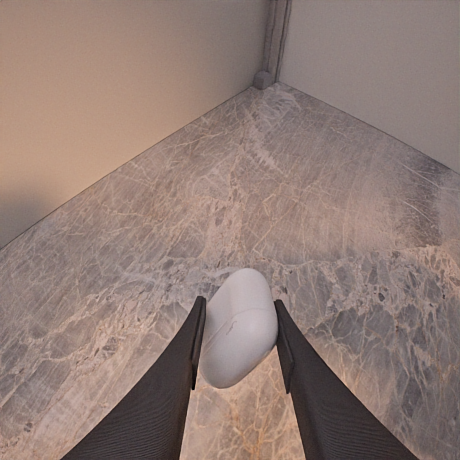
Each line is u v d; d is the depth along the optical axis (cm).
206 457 24.4
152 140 47.2
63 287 33.4
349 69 49.6
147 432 6.2
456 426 25.3
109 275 34.5
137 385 7.7
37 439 24.1
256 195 42.5
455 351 30.0
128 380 28.0
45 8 24.2
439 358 29.6
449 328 31.6
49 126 32.3
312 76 55.5
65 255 35.8
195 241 37.6
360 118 54.3
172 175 44.3
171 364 8.6
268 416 26.6
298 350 9.6
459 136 43.4
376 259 36.8
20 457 22.9
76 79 31.5
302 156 47.7
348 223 40.0
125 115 40.1
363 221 40.3
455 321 32.1
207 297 33.3
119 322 31.3
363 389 28.0
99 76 33.5
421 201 43.0
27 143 31.3
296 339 10.2
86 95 33.7
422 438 25.0
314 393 7.7
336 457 5.8
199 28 40.6
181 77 43.9
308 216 40.5
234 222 39.6
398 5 37.5
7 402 25.8
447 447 24.2
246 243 37.7
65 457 5.4
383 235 39.1
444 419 25.9
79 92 32.8
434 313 32.7
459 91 39.3
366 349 30.3
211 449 24.8
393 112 49.0
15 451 23.1
